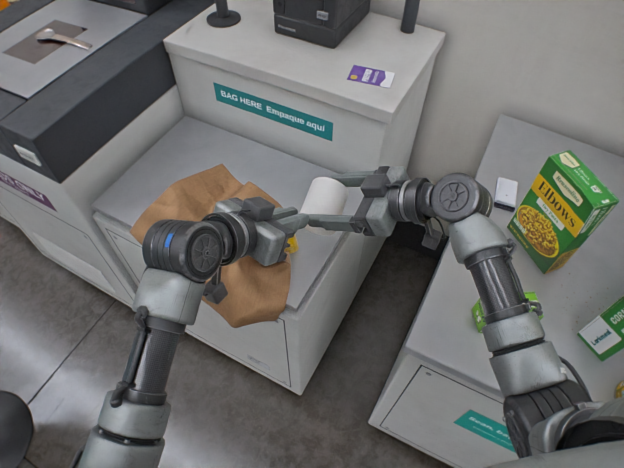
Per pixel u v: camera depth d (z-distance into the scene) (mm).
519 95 981
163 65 949
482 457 933
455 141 1168
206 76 942
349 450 1213
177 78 994
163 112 1015
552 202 683
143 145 1000
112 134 899
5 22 983
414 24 916
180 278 461
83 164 863
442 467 1184
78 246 1121
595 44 816
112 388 1308
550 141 961
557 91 928
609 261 772
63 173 823
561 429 379
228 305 787
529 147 948
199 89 986
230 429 1244
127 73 866
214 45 898
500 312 523
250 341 1046
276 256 581
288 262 804
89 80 829
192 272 468
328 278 889
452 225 572
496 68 961
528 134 973
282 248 587
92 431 429
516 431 475
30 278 1532
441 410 837
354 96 795
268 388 1316
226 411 1274
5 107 785
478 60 969
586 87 888
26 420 1235
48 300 1481
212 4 1009
